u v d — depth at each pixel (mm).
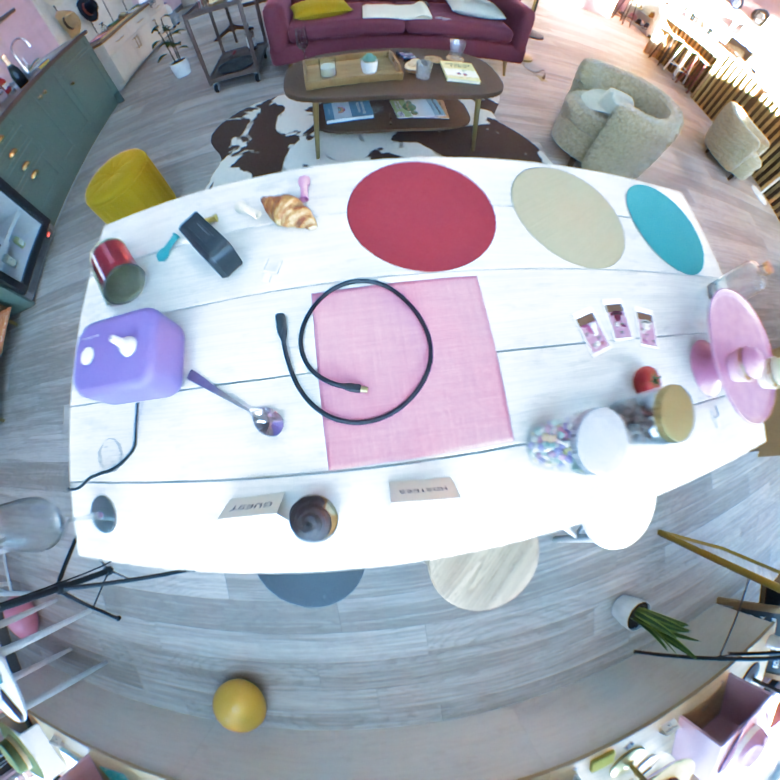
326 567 426
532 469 458
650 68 2241
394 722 943
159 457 453
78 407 467
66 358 1260
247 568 422
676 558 1084
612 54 2192
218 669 979
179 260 529
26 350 1269
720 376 376
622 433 327
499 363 492
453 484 433
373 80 1106
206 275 521
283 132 1558
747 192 1736
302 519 375
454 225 541
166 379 422
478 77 1126
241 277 519
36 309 1327
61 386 1228
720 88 1647
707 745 328
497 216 553
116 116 1751
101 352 386
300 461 458
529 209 556
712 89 1770
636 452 463
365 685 990
